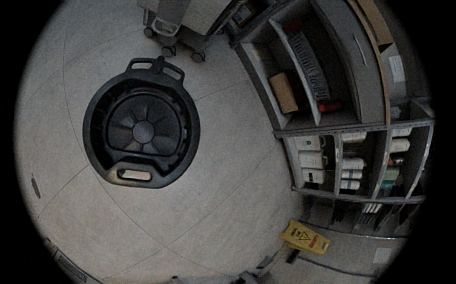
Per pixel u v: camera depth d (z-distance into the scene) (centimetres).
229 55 78.0
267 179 91.2
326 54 60.0
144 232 40.6
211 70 68.9
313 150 89.6
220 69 72.7
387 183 30.8
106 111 34.1
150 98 49.5
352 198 56.7
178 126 56.8
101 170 25.3
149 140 48.0
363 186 71.2
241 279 71.4
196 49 53.6
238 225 72.9
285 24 58.0
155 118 50.7
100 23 25.8
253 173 82.6
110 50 35.1
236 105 77.7
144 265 33.8
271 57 93.6
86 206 25.8
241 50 77.9
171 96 51.6
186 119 55.0
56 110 18.8
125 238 33.8
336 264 42.6
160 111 52.1
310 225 117.3
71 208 19.2
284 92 77.5
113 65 37.6
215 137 67.8
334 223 94.2
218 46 73.2
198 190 59.9
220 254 62.5
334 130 56.4
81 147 29.2
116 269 21.6
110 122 38.5
